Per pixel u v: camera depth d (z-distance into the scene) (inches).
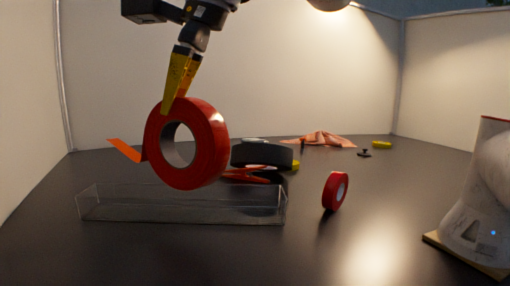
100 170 30.98
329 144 45.04
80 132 43.11
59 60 36.72
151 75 42.71
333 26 47.37
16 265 12.79
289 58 47.98
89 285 11.64
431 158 36.78
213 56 44.16
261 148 23.56
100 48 38.48
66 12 34.32
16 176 21.25
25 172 23.49
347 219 17.69
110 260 13.64
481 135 10.93
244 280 12.08
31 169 25.21
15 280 11.59
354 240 15.02
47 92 32.50
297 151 39.42
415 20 47.24
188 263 13.44
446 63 44.26
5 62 18.98
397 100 58.76
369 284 11.22
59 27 35.05
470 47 37.87
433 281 10.83
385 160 34.55
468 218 11.86
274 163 23.55
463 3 60.63
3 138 19.08
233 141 48.00
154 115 15.95
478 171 11.25
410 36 50.18
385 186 24.10
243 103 49.30
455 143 47.35
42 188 25.16
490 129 10.14
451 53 42.33
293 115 53.22
